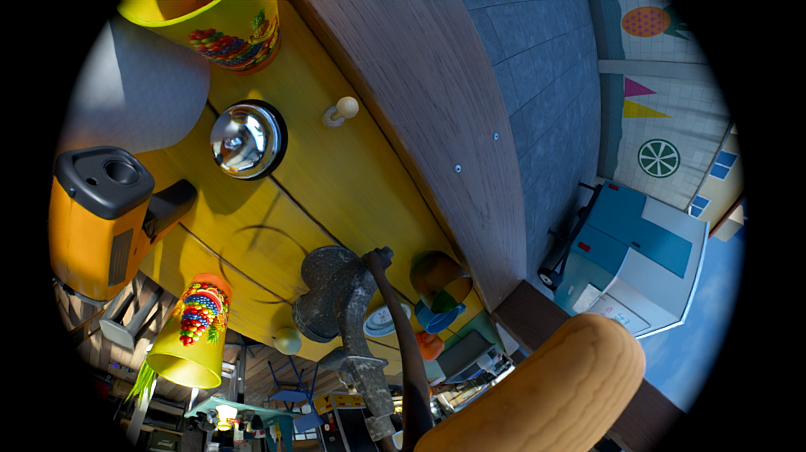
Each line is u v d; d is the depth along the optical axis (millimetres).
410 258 309
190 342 94
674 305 823
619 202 2100
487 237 294
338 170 206
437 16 125
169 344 77
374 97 145
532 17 1082
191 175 132
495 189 254
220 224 166
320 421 1047
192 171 131
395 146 195
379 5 105
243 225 180
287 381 1784
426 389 60
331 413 1992
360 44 118
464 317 517
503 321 443
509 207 289
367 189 230
